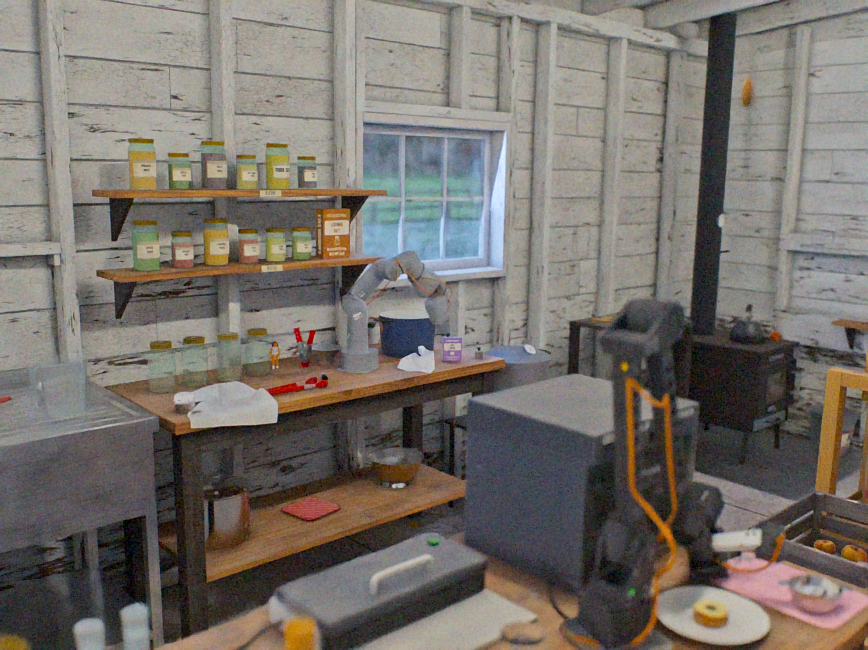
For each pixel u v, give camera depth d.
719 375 4.844
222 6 3.117
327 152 3.640
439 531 3.860
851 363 5.176
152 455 2.542
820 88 5.133
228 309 3.320
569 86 4.648
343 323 3.743
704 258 4.998
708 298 5.033
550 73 4.381
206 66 3.212
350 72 3.544
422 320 3.516
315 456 3.830
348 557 3.594
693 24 5.376
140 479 2.509
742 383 4.742
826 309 5.255
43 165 2.868
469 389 3.496
